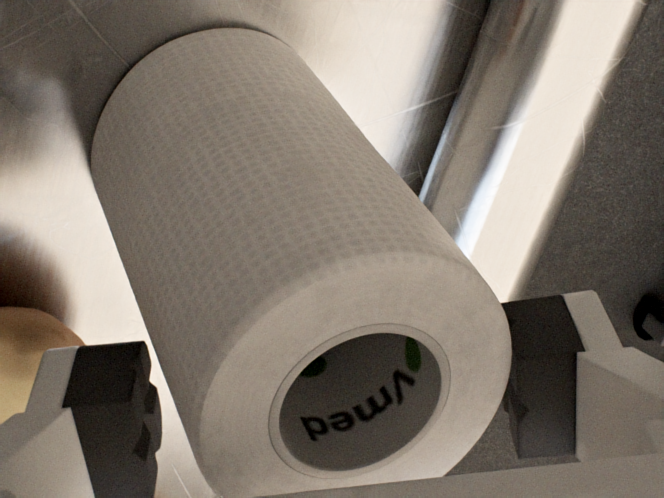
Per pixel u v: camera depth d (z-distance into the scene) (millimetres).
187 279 142
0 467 139
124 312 213
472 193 206
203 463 138
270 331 130
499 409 1627
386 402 155
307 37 197
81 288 207
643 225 1535
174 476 240
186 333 138
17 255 199
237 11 189
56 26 180
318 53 199
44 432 145
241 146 154
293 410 155
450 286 137
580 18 193
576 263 1528
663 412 138
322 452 149
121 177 171
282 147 153
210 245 142
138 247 158
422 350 149
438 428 149
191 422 135
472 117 202
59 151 191
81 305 209
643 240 1551
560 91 200
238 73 173
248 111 162
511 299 223
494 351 145
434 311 138
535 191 210
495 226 211
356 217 138
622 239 1535
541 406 154
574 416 155
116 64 187
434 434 150
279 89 170
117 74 188
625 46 200
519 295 224
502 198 208
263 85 170
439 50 208
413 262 133
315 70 200
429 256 134
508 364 148
